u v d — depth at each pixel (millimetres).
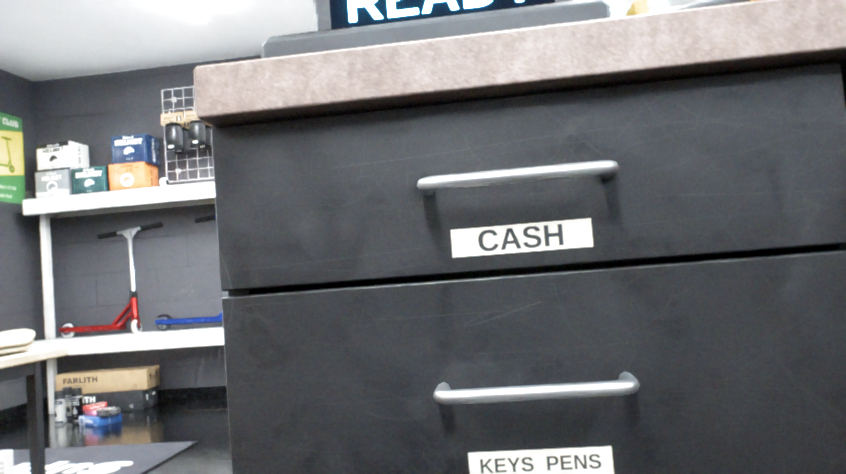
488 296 504
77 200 4548
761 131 486
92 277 4876
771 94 486
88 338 4498
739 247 484
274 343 522
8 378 1836
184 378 4762
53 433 3978
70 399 4415
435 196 512
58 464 3189
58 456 3351
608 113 499
